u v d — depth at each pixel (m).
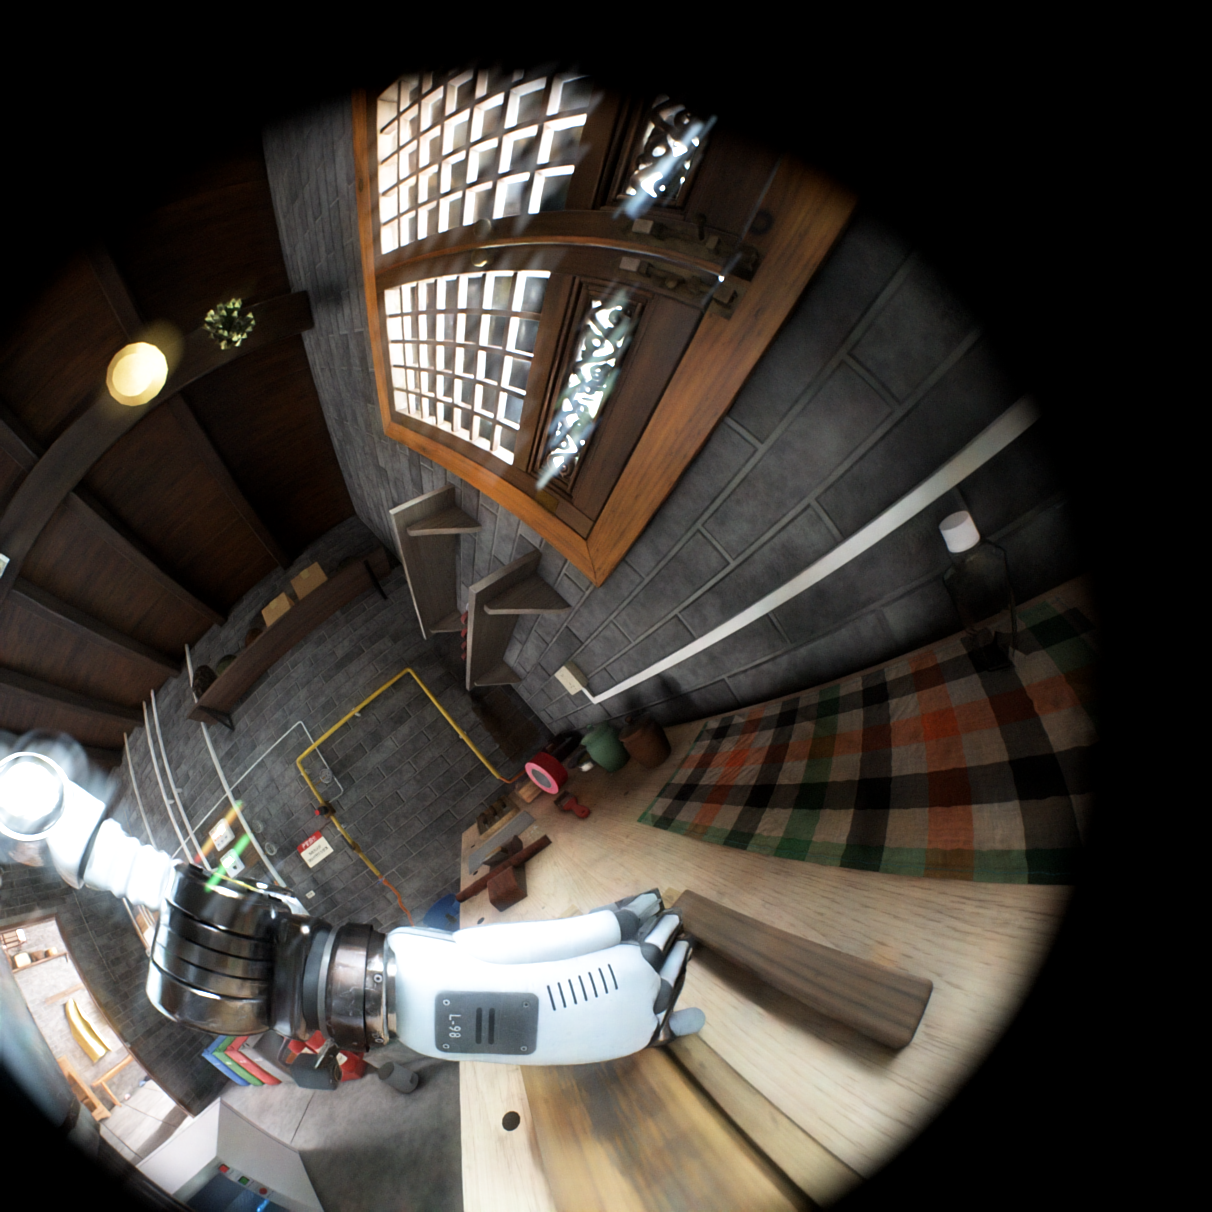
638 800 0.396
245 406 0.463
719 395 0.104
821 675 0.195
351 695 1.272
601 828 0.410
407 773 1.203
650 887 0.216
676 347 0.089
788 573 0.184
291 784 1.105
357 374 0.432
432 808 1.173
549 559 0.563
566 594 0.602
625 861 0.289
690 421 0.151
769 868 0.116
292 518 1.240
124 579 0.484
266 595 1.360
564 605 0.613
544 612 0.617
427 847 1.118
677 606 0.378
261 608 1.333
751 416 0.102
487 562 0.778
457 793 1.205
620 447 0.244
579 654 0.723
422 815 1.158
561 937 0.078
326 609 1.265
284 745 1.152
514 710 1.336
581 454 0.299
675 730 0.485
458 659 1.375
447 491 0.611
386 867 1.064
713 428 0.141
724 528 0.228
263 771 1.095
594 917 0.085
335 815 1.101
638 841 0.305
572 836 0.459
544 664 0.934
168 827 0.831
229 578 1.159
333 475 1.203
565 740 1.059
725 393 0.098
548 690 1.050
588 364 0.174
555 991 0.059
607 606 0.520
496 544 0.678
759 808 0.174
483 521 0.643
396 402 0.446
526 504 0.462
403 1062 0.443
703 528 0.256
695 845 0.216
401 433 0.540
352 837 1.083
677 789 0.330
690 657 0.414
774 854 0.121
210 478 0.613
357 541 1.527
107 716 0.610
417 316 0.187
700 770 0.316
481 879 0.436
